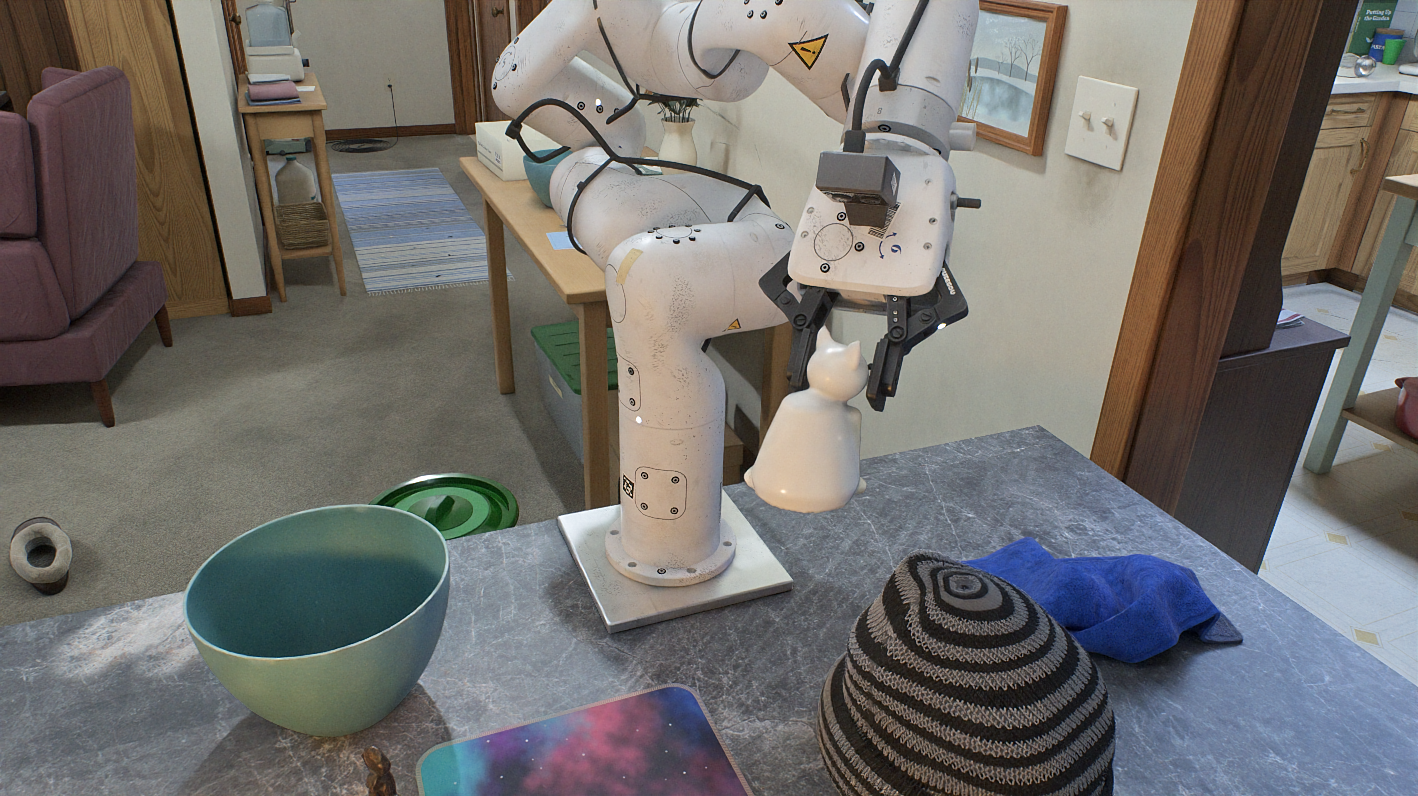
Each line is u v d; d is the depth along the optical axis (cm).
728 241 80.1
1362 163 409.1
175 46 332.8
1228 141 125.5
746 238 80.8
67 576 228.7
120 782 69.0
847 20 70.2
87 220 277.6
